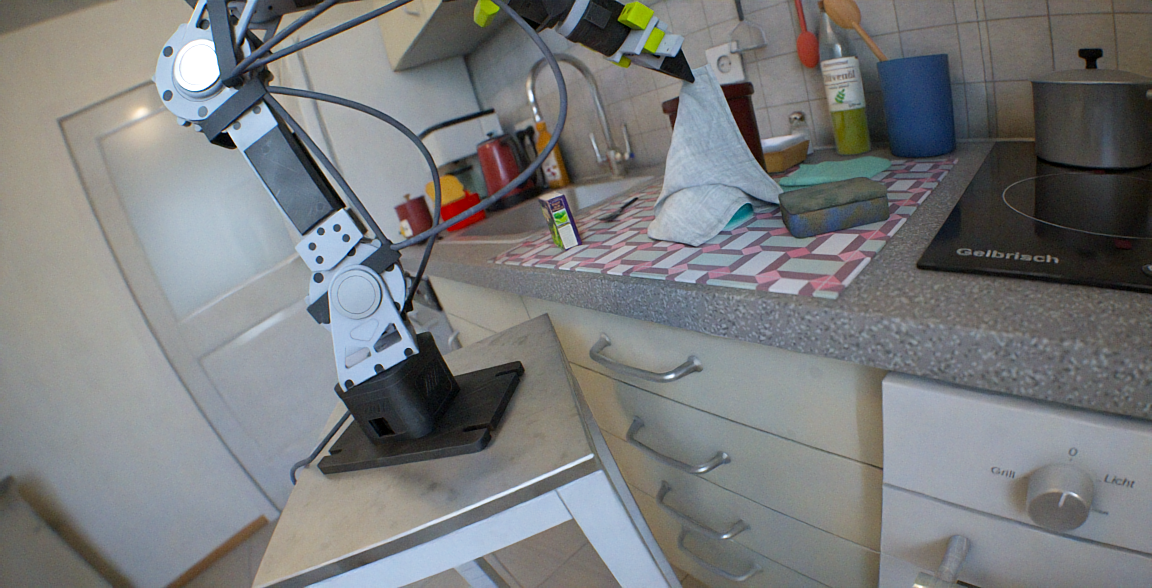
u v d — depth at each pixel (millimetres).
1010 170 455
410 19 1025
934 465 286
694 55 923
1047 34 500
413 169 1428
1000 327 220
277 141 245
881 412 350
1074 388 198
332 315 300
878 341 272
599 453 636
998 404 234
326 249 287
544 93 1315
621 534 340
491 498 284
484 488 293
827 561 522
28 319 682
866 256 338
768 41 803
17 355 649
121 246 973
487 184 1289
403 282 337
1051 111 419
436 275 882
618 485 669
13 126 549
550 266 534
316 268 285
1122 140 367
